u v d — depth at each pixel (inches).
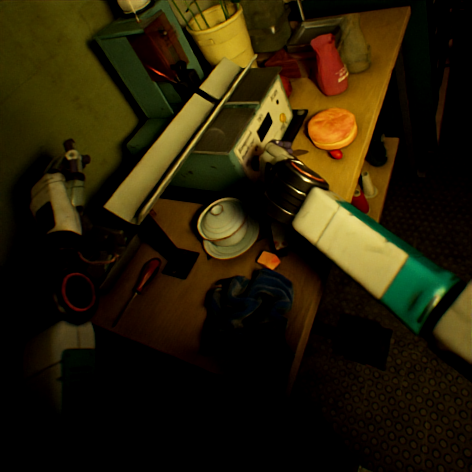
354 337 47.23
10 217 33.61
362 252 16.33
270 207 19.41
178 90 35.70
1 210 32.96
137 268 32.55
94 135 40.46
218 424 50.56
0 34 32.37
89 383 16.59
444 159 70.15
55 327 16.89
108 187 42.21
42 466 14.23
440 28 67.31
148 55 35.05
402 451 42.71
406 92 57.64
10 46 33.08
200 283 29.38
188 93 36.45
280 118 37.28
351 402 47.58
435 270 15.14
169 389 51.82
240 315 24.80
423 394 45.83
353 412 46.77
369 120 36.71
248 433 48.72
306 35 52.56
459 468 40.27
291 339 24.12
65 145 22.76
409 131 62.56
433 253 58.00
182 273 30.33
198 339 26.12
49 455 14.29
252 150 33.33
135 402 46.74
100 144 41.13
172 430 51.82
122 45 32.32
